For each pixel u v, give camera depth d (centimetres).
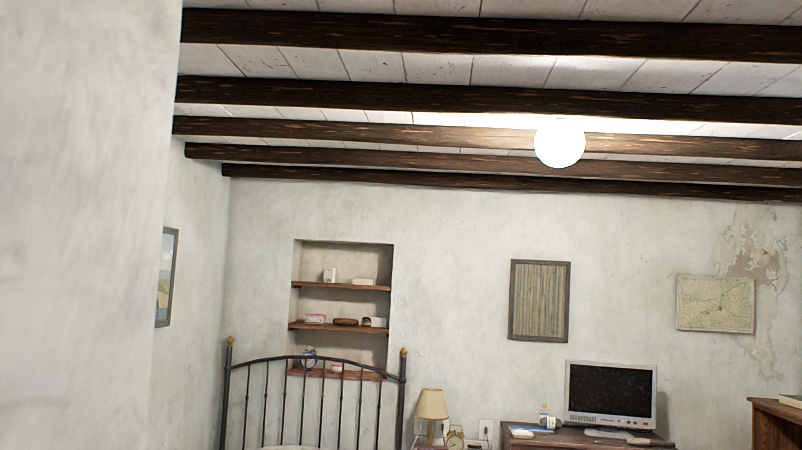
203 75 206.1
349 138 254.7
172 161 299.2
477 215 373.3
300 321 397.1
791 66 167.9
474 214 373.5
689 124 229.8
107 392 65.0
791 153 241.5
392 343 370.1
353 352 396.1
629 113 197.0
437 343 368.3
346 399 369.0
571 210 370.1
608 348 361.6
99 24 60.0
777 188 343.2
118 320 66.5
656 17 143.9
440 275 371.7
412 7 145.8
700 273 361.9
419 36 149.2
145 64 69.6
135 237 69.4
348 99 202.1
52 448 56.2
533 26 147.7
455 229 373.5
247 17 151.6
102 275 63.0
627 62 172.9
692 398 356.3
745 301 356.9
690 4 136.5
